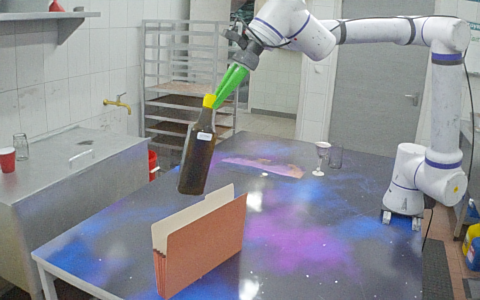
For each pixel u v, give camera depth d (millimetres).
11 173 1503
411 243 1459
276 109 6597
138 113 2958
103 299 1118
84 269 1168
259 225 1543
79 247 1283
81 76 2268
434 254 2707
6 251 1356
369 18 1208
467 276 2448
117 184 1854
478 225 2659
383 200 1726
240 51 1044
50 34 1940
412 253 1388
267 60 6384
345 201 1806
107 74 2508
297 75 6286
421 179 1495
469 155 3497
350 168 2243
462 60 1234
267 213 1646
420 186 1514
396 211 1643
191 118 2982
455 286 2342
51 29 1938
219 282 1180
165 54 3160
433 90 1322
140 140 2047
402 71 3506
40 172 1541
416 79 3480
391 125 3704
